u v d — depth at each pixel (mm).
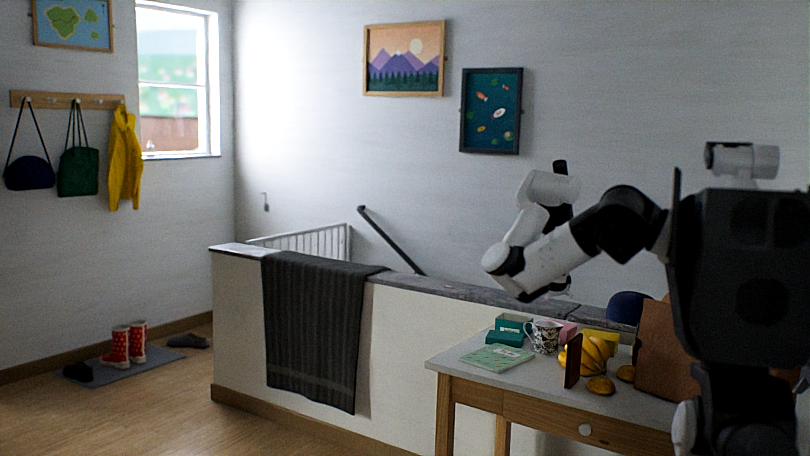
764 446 1082
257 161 4686
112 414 3328
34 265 3713
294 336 3129
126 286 4205
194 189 4554
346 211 4303
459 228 3862
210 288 4766
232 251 3311
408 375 2820
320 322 3025
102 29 3879
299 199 4513
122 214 4126
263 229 4733
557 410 1873
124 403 3454
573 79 3396
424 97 3886
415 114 3933
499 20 3577
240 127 4737
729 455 1093
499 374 1979
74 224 3878
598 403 1795
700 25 3048
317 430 3133
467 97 3727
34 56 3588
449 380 2066
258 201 4727
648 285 3314
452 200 3866
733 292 1144
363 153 4174
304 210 4500
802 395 1881
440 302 2689
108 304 4116
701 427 1242
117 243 4120
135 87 4102
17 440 3047
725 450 1095
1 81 3465
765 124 2953
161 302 4435
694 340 1237
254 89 4619
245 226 4829
